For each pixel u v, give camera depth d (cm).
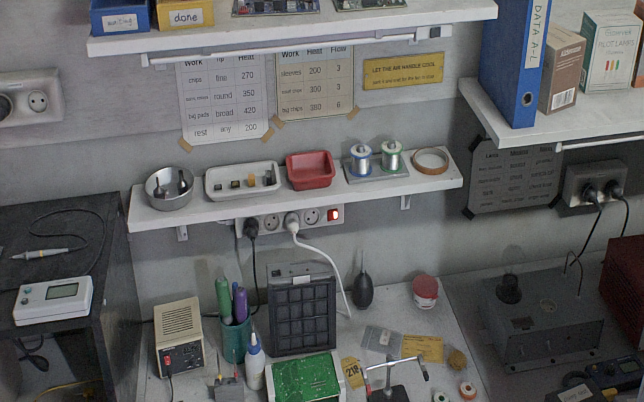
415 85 149.7
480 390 146.4
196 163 147.5
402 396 143.8
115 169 144.3
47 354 155.7
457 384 147.8
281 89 143.5
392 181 146.6
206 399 145.3
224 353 152.9
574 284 159.7
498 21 135.4
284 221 153.1
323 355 148.0
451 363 150.8
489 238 173.5
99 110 137.9
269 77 142.0
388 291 170.9
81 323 116.7
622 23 137.6
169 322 150.5
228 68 139.1
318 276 148.0
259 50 116.9
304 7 120.5
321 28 116.4
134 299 153.6
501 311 153.0
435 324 161.8
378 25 118.2
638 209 179.2
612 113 137.5
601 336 158.3
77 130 138.8
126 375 136.5
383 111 151.0
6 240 133.1
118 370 128.7
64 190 144.2
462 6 121.1
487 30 141.5
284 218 153.6
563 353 153.6
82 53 132.1
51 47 130.4
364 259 161.5
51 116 131.4
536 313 152.4
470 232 171.3
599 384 143.6
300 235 161.4
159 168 146.3
